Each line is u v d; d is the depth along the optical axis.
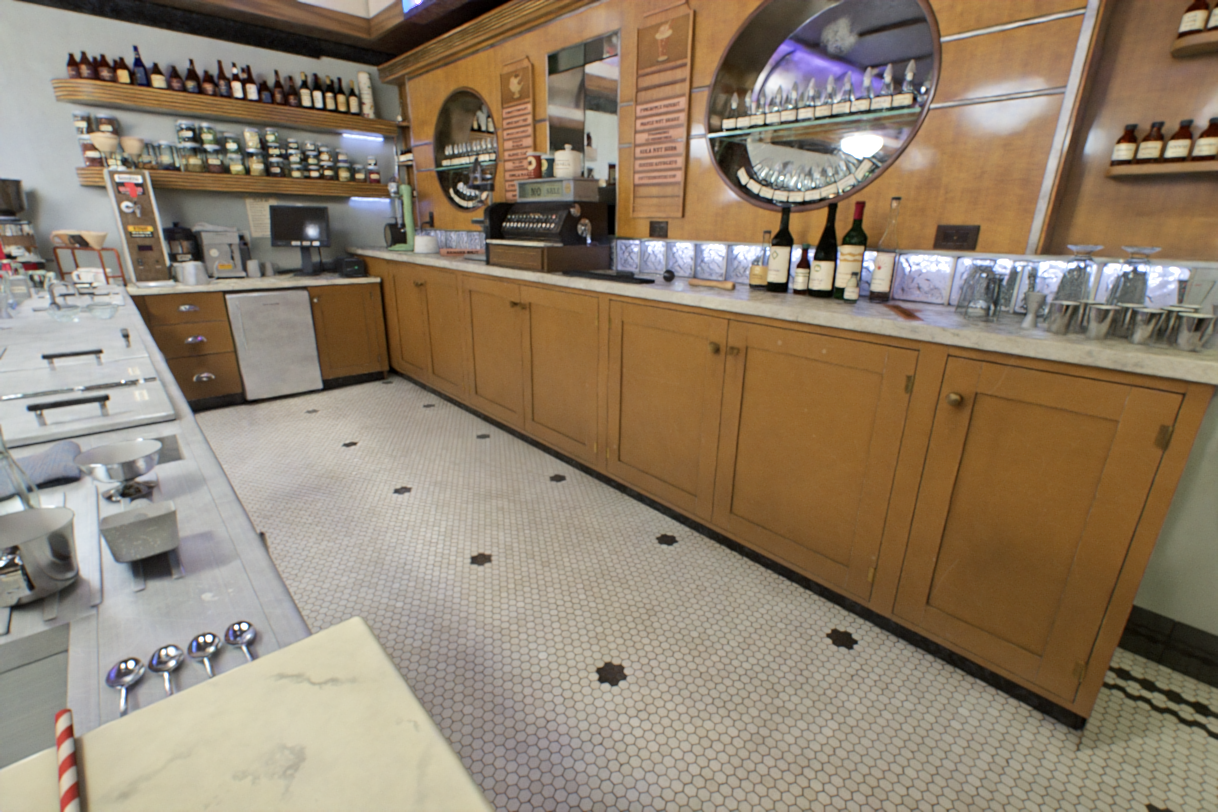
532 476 2.684
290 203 4.081
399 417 3.447
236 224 3.896
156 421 1.060
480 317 3.063
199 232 3.581
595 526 2.254
